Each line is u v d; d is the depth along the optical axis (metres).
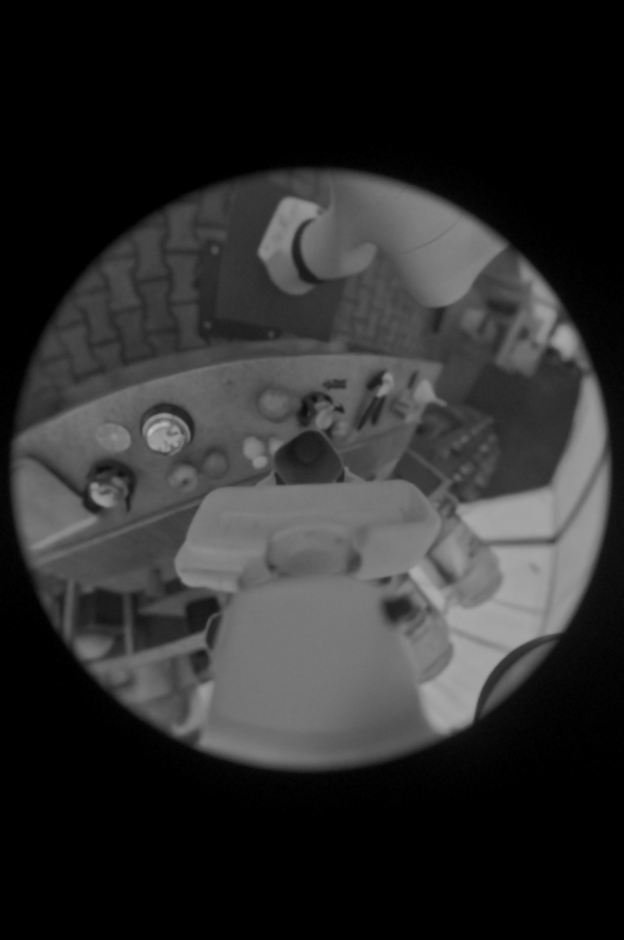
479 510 3.490
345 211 0.087
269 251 0.236
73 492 0.190
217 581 0.088
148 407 0.220
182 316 0.564
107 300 0.338
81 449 0.180
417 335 1.328
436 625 0.326
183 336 0.625
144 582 0.502
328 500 0.133
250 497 0.140
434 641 0.294
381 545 0.091
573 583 0.599
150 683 0.194
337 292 0.371
